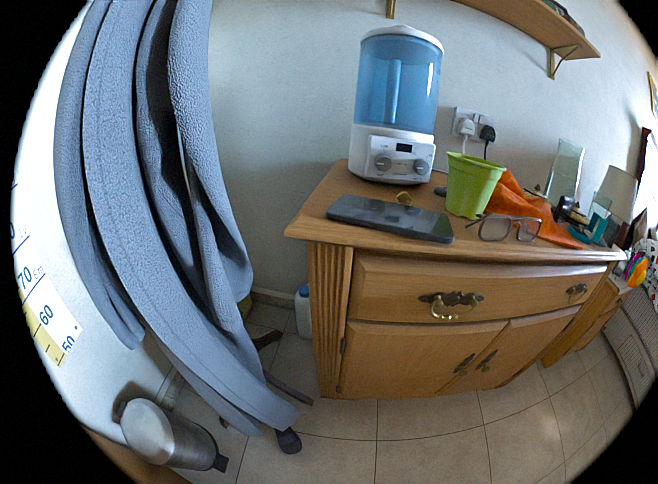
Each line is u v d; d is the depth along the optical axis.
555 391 0.403
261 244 0.778
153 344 0.371
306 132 0.578
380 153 0.325
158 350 0.386
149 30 0.062
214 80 0.499
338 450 0.377
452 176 0.269
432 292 0.266
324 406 0.530
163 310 0.131
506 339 0.333
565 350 0.470
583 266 0.243
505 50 0.389
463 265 0.251
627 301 0.385
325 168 0.626
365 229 0.221
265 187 0.667
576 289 0.258
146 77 0.088
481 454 0.287
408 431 0.443
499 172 0.228
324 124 0.565
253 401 0.241
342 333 0.328
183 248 0.169
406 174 0.344
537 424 0.299
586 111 0.392
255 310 0.885
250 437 0.359
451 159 0.261
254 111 0.552
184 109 0.111
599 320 0.383
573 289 0.255
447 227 0.223
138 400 0.169
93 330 0.155
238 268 0.284
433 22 0.391
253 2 0.368
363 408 0.534
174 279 0.151
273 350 0.714
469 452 0.312
